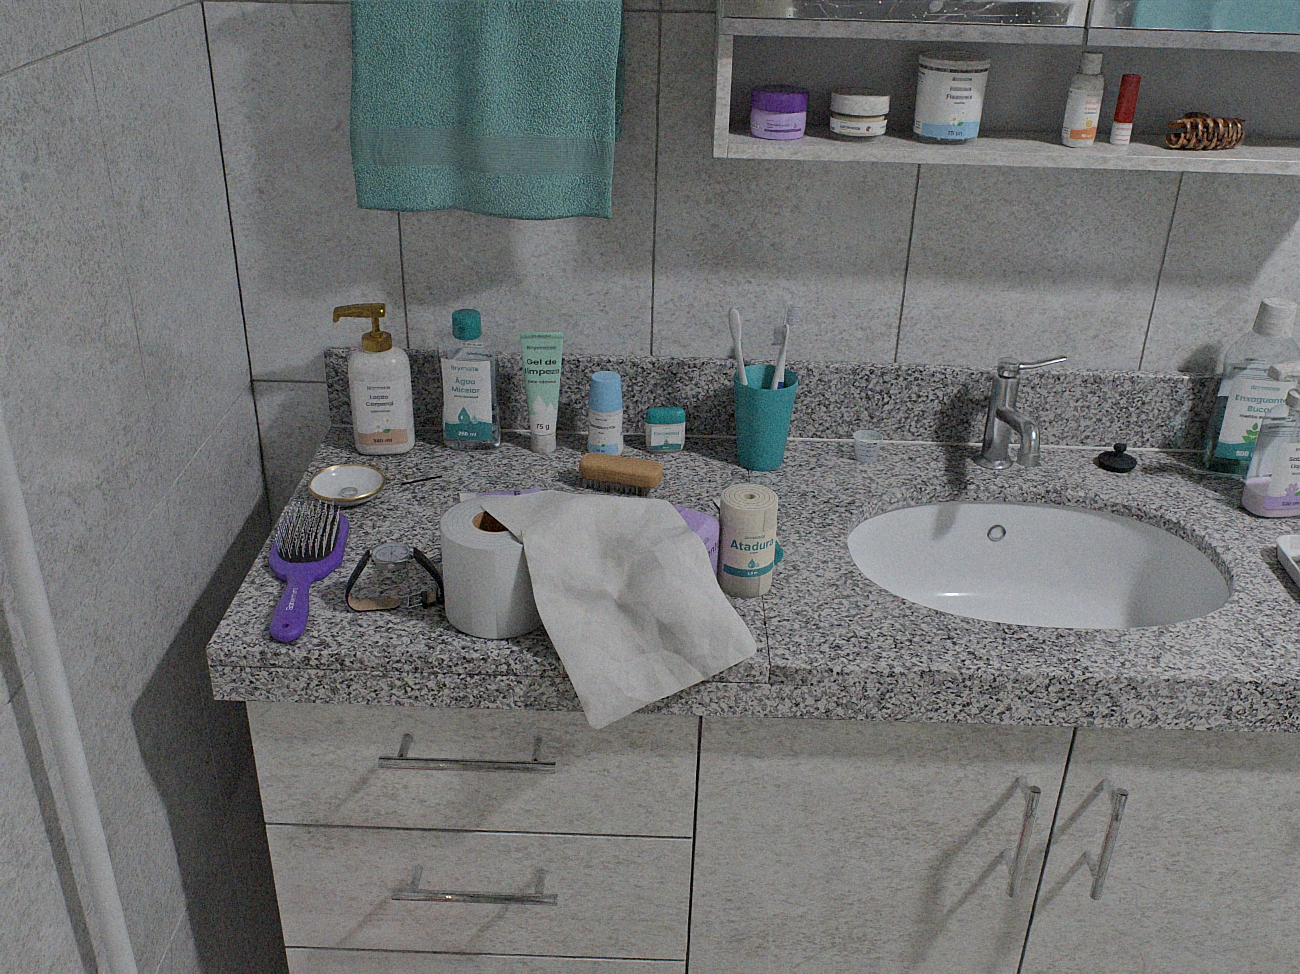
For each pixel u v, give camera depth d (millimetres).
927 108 1310
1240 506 1437
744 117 1395
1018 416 1404
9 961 1005
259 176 1449
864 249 1474
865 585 1270
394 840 1285
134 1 1189
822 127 1387
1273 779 1222
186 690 1379
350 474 1435
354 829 1279
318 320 1530
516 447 1531
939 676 1146
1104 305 1499
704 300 1508
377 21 1281
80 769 1025
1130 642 1191
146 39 1219
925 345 1528
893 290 1497
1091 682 1146
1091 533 1478
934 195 1442
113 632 1187
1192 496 1457
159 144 1259
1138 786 1230
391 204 1369
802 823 1262
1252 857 1270
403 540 1329
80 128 1087
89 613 1134
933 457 1532
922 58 1300
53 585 1064
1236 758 1211
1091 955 1340
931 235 1464
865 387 1533
